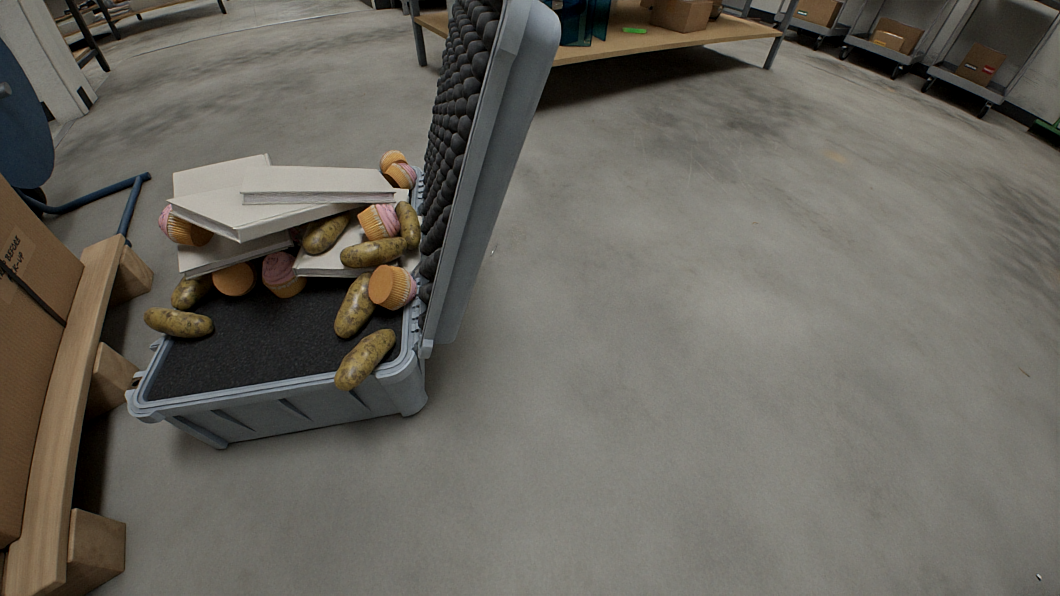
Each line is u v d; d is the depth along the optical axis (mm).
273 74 1639
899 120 1762
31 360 404
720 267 833
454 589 413
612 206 977
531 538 455
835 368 656
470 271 357
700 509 486
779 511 486
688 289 778
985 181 1352
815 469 527
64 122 1308
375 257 473
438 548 440
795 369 651
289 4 3056
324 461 500
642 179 1086
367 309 470
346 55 1861
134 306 659
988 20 2195
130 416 512
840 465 531
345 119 1284
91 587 351
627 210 968
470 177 266
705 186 1084
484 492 489
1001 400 617
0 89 525
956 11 2345
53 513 323
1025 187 1383
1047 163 1705
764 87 1876
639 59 2047
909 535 461
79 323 500
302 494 468
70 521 335
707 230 929
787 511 486
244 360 435
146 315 414
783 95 1810
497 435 544
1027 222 1146
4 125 559
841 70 2419
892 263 891
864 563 440
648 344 673
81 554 326
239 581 394
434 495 482
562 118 1368
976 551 441
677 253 858
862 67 2609
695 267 828
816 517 480
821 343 696
